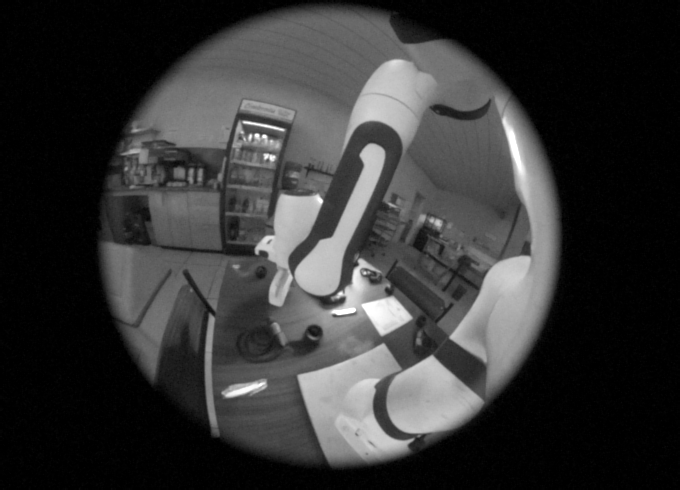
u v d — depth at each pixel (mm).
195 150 999
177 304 149
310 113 1510
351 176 115
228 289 329
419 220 4446
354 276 625
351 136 110
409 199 3543
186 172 996
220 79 597
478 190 2099
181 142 809
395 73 72
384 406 69
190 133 831
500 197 1482
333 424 80
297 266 159
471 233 2970
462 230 3296
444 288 1922
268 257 285
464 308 1450
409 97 86
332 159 2057
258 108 821
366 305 450
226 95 814
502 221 1882
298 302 393
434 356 81
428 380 59
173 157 667
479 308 69
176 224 895
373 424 56
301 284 165
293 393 138
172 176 763
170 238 889
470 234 3004
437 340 297
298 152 1769
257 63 603
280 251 259
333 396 140
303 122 1551
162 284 261
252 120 868
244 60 485
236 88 820
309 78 1011
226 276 372
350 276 165
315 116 1565
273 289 259
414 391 59
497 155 724
